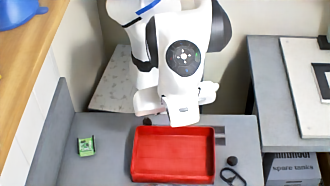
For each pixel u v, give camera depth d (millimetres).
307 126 1319
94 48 1656
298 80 1480
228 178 1095
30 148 974
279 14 1644
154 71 1467
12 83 545
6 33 634
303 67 1531
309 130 1306
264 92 1475
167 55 738
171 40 752
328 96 1392
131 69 1513
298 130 1337
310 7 1601
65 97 1210
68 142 1227
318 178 1855
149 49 800
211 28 798
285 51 1605
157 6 1253
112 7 1301
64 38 1255
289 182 1886
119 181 1119
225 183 1095
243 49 1797
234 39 1761
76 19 1381
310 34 1702
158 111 973
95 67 1681
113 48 1849
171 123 855
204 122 1258
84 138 1236
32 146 987
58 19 665
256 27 1704
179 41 745
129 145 1209
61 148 1173
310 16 1634
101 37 1780
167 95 838
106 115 1300
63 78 1201
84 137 1239
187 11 817
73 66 1362
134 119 1282
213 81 1954
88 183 1118
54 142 1110
